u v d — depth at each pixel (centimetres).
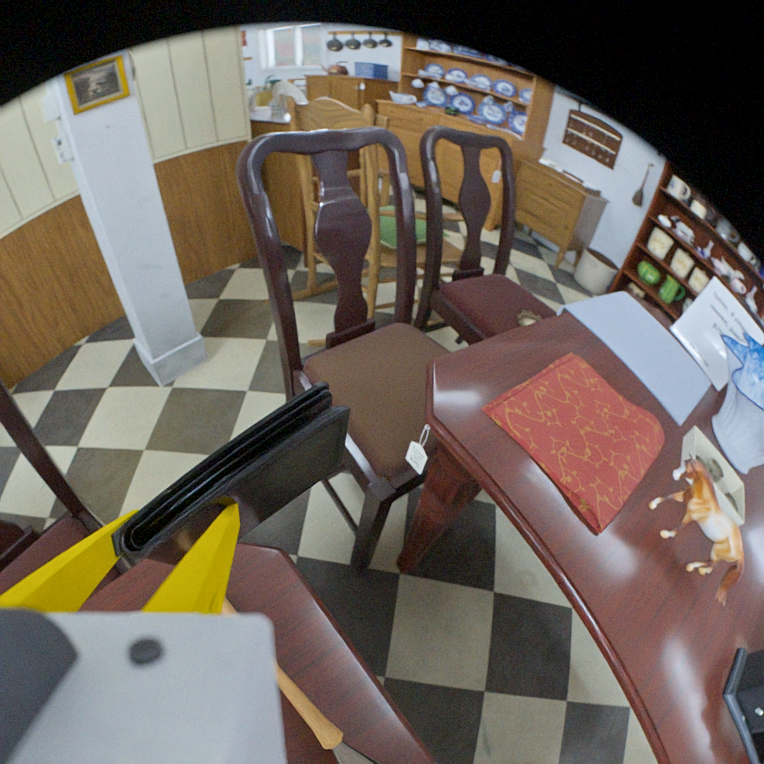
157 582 47.0
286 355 88.7
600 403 53.1
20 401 154.8
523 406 52.3
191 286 171.0
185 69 50.2
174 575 12.1
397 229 72.2
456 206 206.5
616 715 110.1
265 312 161.2
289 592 46.2
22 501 138.5
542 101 67.4
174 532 17.3
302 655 44.3
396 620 122.1
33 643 5.1
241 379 149.1
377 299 163.0
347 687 43.3
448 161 161.8
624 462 47.4
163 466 139.1
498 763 109.1
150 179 69.9
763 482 50.5
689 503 38.6
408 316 96.1
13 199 74.9
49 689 5.4
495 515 130.6
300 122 72.2
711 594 44.0
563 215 139.0
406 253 76.9
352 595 124.6
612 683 113.3
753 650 40.6
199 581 11.6
